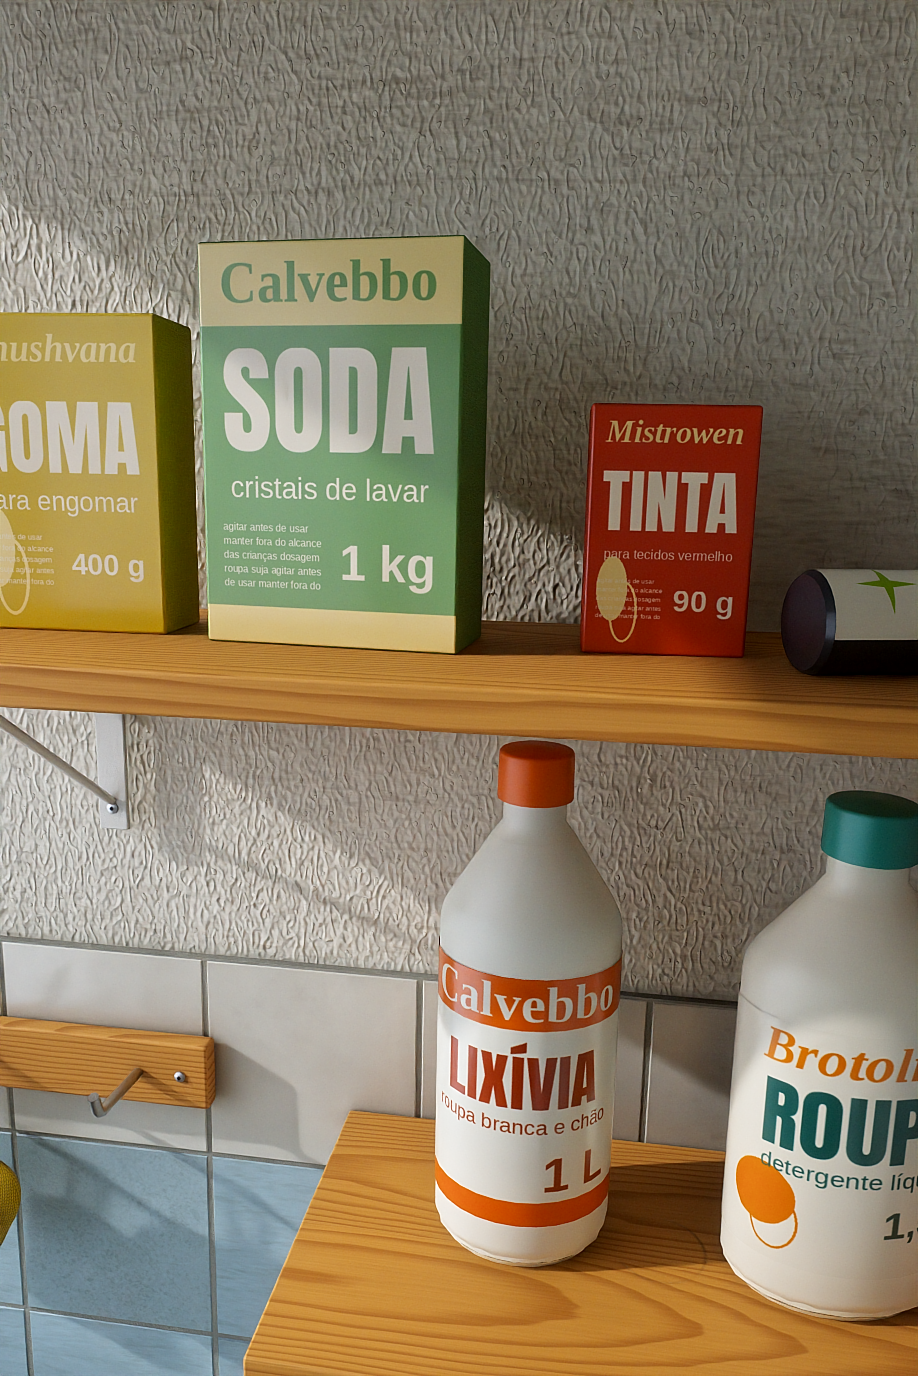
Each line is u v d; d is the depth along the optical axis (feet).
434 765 2.171
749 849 2.107
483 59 1.891
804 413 1.929
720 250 1.895
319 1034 2.310
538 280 1.952
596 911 1.771
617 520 1.643
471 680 1.439
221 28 1.947
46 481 1.749
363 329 1.571
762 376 1.927
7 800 2.337
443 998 1.846
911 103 1.804
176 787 2.269
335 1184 2.078
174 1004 2.350
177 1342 2.537
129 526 1.748
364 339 1.574
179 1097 2.332
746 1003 1.753
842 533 1.960
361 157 1.955
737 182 1.869
